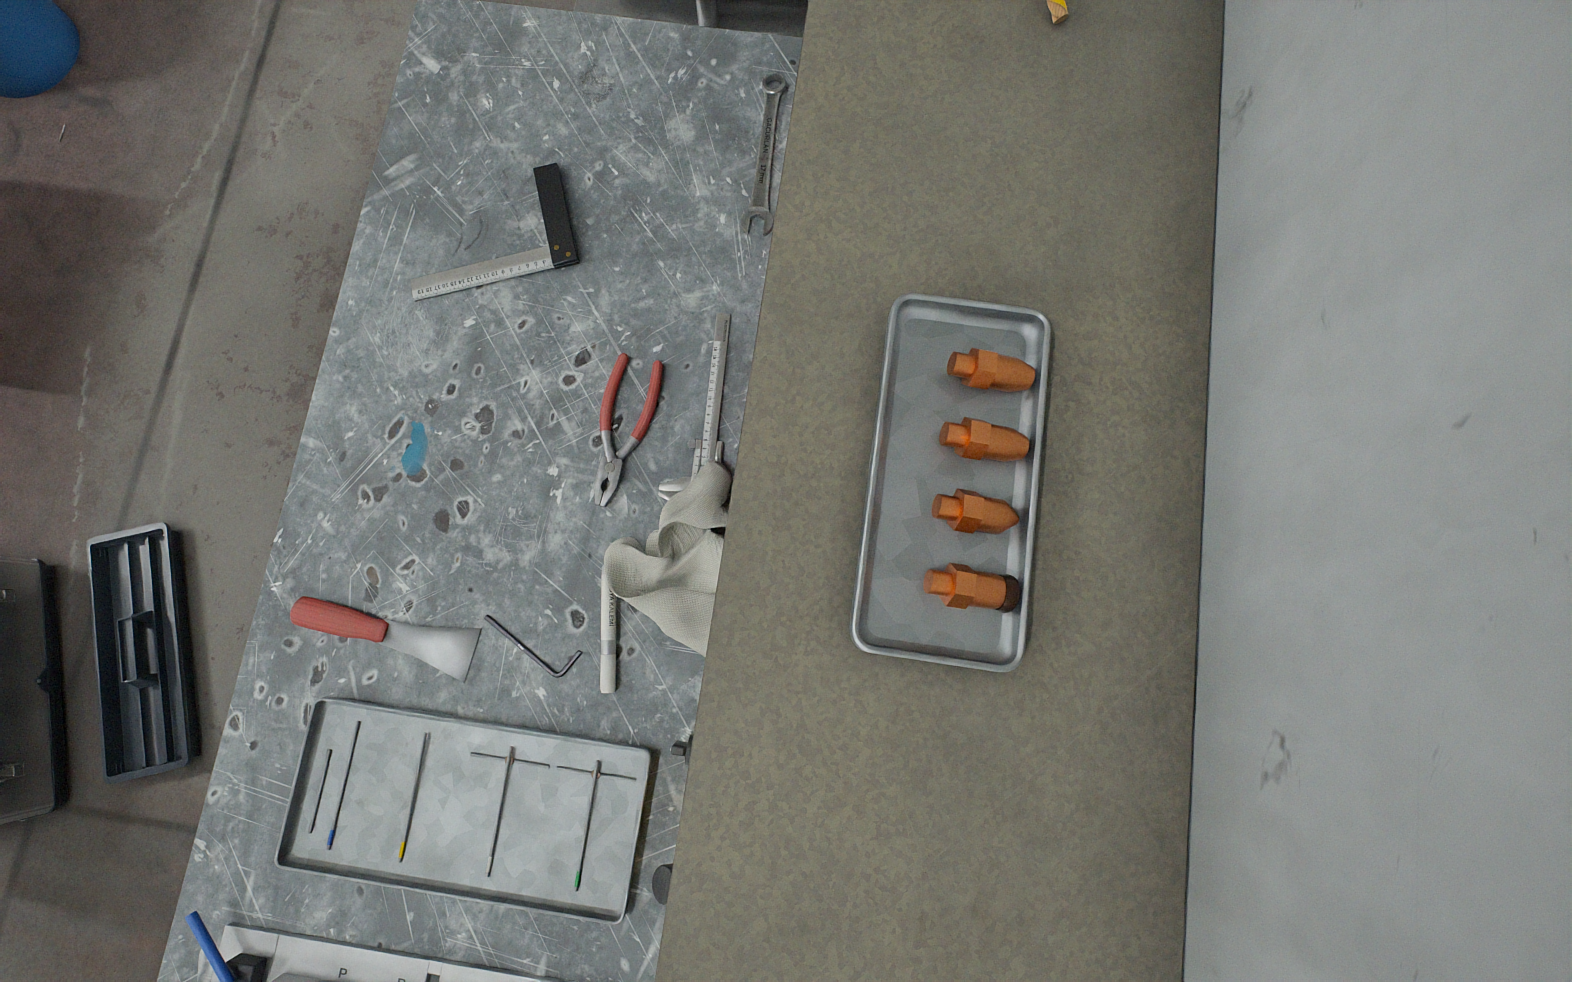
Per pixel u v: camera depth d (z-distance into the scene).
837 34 0.371
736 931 0.298
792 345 0.342
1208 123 0.358
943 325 0.338
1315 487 0.260
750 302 0.817
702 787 0.308
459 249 0.835
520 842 0.717
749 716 0.312
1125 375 0.336
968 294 0.345
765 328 0.343
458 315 0.820
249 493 1.676
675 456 0.787
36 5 1.777
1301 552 0.262
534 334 0.815
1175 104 0.360
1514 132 0.203
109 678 1.585
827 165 0.358
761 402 0.337
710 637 0.319
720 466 0.758
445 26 0.887
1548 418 0.183
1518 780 0.178
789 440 0.334
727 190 0.842
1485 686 0.189
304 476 0.790
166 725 1.572
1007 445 0.311
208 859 0.723
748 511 0.328
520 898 0.707
